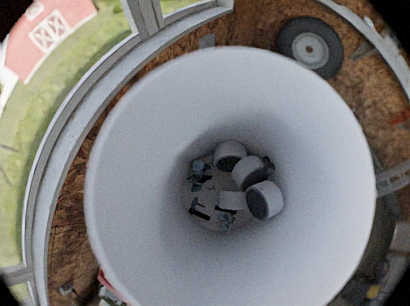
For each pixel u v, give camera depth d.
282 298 0.085
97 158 0.083
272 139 0.257
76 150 0.281
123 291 0.059
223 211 0.386
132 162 0.133
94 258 0.589
